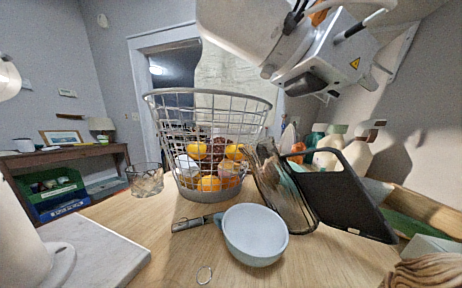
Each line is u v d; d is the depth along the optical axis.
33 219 1.018
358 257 0.176
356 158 0.346
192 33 0.995
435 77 0.269
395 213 0.257
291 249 0.184
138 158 1.668
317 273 0.154
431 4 0.276
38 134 1.154
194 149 0.312
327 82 0.181
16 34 0.989
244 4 0.121
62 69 1.227
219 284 0.139
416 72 0.307
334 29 0.134
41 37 1.094
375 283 0.147
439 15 0.279
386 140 0.355
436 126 0.255
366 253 0.183
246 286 0.139
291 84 0.201
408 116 0.309
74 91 1.307
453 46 0.249
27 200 0.991
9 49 0.972
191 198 0.284
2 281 0.094
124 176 1.859
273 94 0.547
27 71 1.056
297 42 0.145
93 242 0.166
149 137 1.490
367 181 0.376
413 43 0.325
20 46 1.011
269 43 0.146
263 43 0.147
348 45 0.144
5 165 0.872
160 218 0.233
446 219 0.211
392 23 0.327
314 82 0.178
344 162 0.128
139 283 0.137
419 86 0.296
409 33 0.333
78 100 1.360
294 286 0.140
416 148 0.282
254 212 0.217
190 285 0.137
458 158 0.219
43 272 0.120
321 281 0.146
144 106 1.372
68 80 1.273
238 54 0.171
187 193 0.281
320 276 0.151
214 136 1.201
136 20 1.127
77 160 1.425
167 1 1.001
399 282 0.086
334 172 0.150
